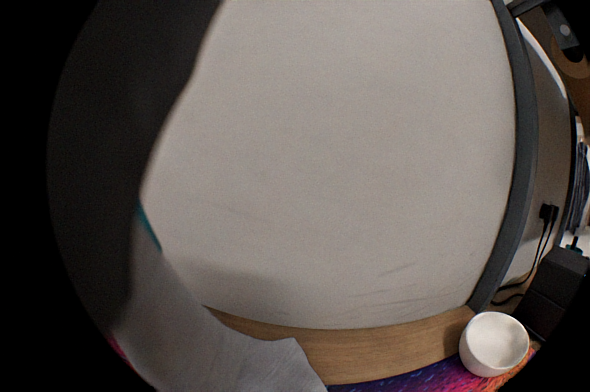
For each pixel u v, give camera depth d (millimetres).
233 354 61
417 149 159
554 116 191
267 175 150
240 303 159
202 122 141
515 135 173
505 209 180
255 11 135
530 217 194
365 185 158
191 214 147
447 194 166
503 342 70
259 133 147
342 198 157
